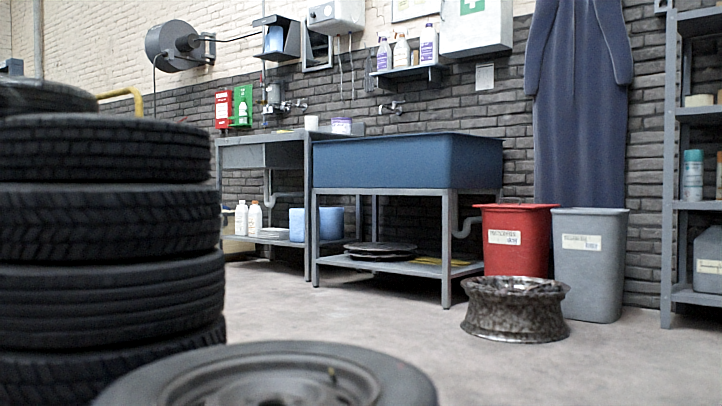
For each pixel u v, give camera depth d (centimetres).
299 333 206.4
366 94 349.4
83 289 115.6
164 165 126.2
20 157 118.2
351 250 308.8
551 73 265.0
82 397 116.4
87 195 115.6
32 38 704.4
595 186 253.9
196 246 132.7
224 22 442.8
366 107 349.9
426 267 267.0
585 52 253.2
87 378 116.0
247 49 425.4
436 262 280.8
